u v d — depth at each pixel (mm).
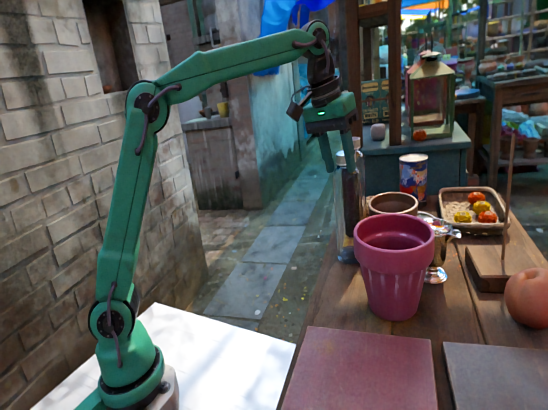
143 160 598
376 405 454
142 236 1859
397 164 1149
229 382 801
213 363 862
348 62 1103
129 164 594
